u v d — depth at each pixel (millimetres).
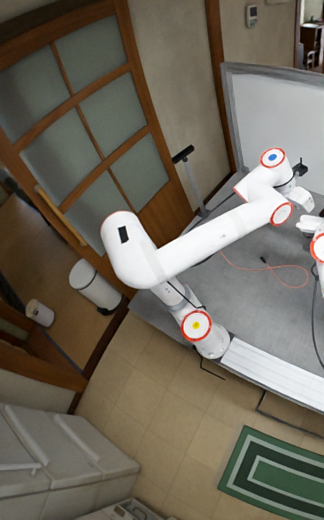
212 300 1182
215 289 1212
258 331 1133
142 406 1472
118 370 1563
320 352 1113
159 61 1169
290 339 1129
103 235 540
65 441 850
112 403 1435
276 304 1205
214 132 2055
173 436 1410
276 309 1193
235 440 1462
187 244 573
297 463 1424
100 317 1737
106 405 1417
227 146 2304
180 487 1241
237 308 1176
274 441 1483
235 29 1580
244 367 1011
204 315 882
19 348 1301
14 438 525
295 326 1161
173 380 1601
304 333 1149
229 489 1286
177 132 1651
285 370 1022
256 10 1597
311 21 3944
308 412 1606
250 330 1131
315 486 1356
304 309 1206
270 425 1538
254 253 1331
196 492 1244
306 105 1122
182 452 1367
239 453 1417
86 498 706
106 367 1555
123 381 1531
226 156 2391
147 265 517
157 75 1220
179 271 577
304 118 1187
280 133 1312
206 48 1451
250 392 1633
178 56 1278
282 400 1630
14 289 1685
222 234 621
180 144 1739
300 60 3022
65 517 540
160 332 1757
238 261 1299
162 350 1694
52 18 436
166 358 1670
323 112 1124
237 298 1200
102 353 1600
